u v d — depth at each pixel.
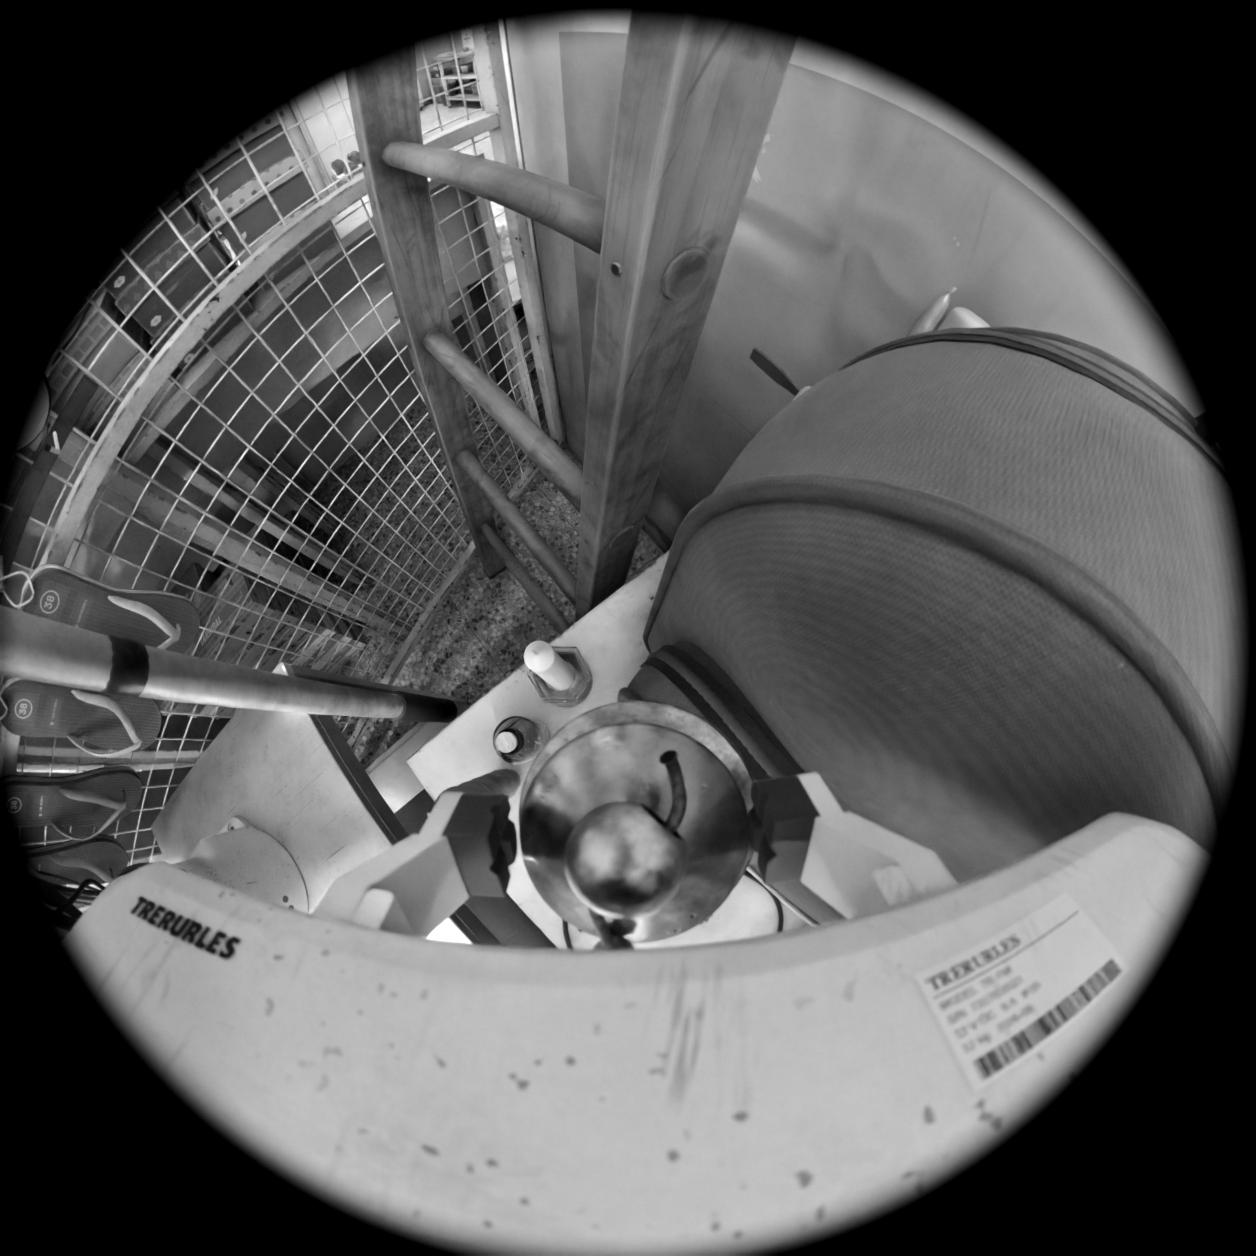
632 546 0.458
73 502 0.186
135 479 0.296
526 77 0.247
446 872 0.078
